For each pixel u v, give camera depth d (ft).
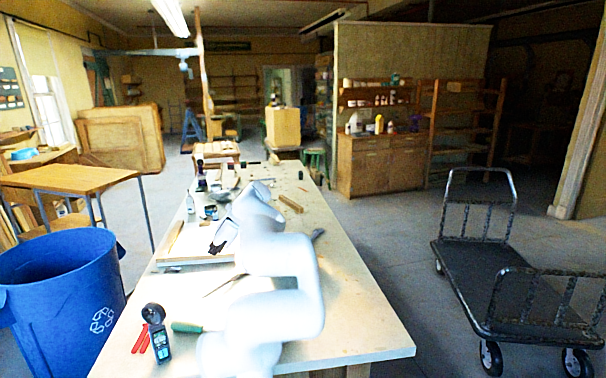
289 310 1.663
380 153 13.799
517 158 18.259
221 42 33.368
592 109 10.398
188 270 4.495
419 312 7.354
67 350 5.309
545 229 11.064
